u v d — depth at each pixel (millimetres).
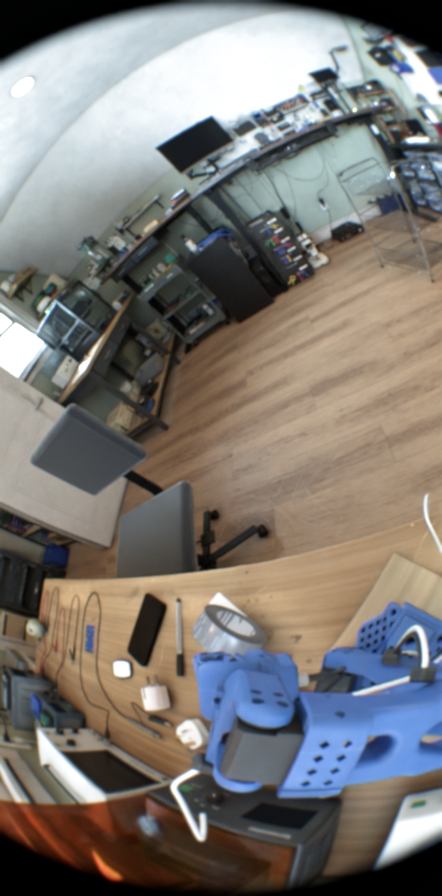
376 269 1638
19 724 360
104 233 2266
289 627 317
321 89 771
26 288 2110
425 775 81
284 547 1179
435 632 154
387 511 960
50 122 595
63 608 696
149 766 267
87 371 1787
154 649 426
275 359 1868
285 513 1263
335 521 1087
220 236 1847
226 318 2578
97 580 647
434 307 1179
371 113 744
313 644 285
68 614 667
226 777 55
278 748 62
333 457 1239
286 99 1034
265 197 2034
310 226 2262
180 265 2182
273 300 2299
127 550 1083
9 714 383
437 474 881
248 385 1917
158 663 403
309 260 2221
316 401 1462
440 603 206
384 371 1254
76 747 263
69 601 695
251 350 2117
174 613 444
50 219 1672
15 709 388
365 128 1160
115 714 381
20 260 1913
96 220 2026
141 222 2223
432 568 243
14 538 2553
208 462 1792
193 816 103
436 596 213
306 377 1595
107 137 1086
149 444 2428
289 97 1004
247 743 64
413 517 878
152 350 3080
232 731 76
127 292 2555
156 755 280
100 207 1879
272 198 2038
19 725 357
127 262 1999
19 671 517
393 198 1732
